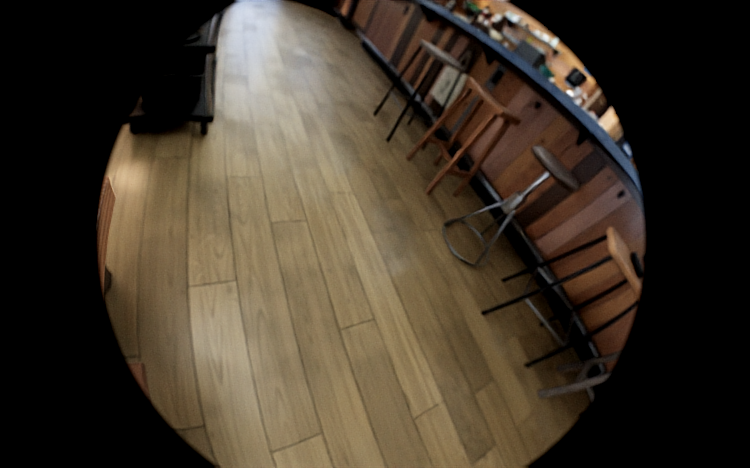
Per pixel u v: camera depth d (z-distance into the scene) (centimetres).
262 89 177.2
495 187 208.3
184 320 77.7
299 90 198.5
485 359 121.9
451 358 114.1
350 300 109.6
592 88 322.1
